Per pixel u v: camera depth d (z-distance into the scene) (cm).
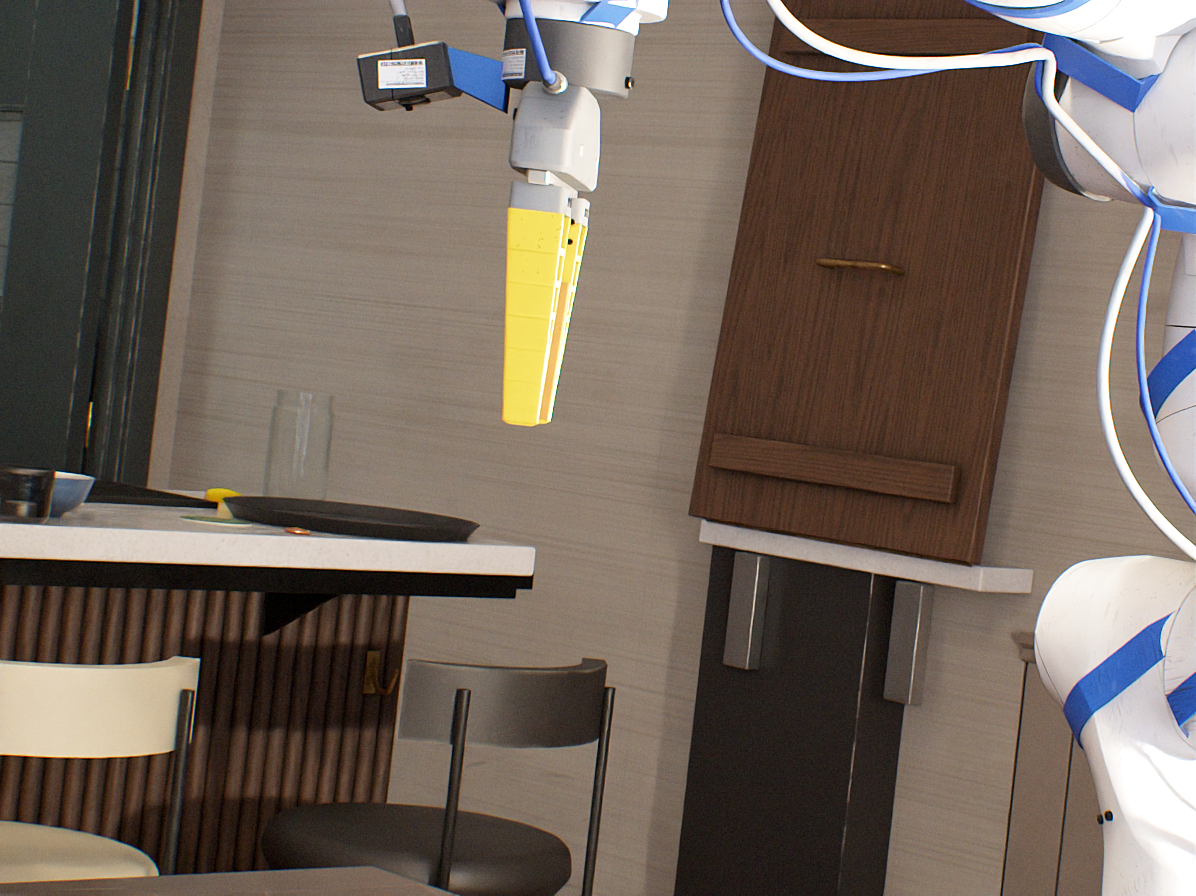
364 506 426.9
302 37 643.8
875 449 495.2
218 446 651.5
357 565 388.4
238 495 428.0
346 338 623.3
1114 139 169.8
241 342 649.1
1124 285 167.7
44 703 299.4
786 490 507.6
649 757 548.4
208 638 402.5
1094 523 481.6
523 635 575.9
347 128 629.7
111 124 661.5
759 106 529.0
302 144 640.3
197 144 662.9
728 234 546.6
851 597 500.9
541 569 574.0
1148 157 168.5
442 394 599.7
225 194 658.4
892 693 488.3
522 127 131.8
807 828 503.0
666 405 553.9
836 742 500.2
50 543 355.1
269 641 409.5
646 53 566.7
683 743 542.6
